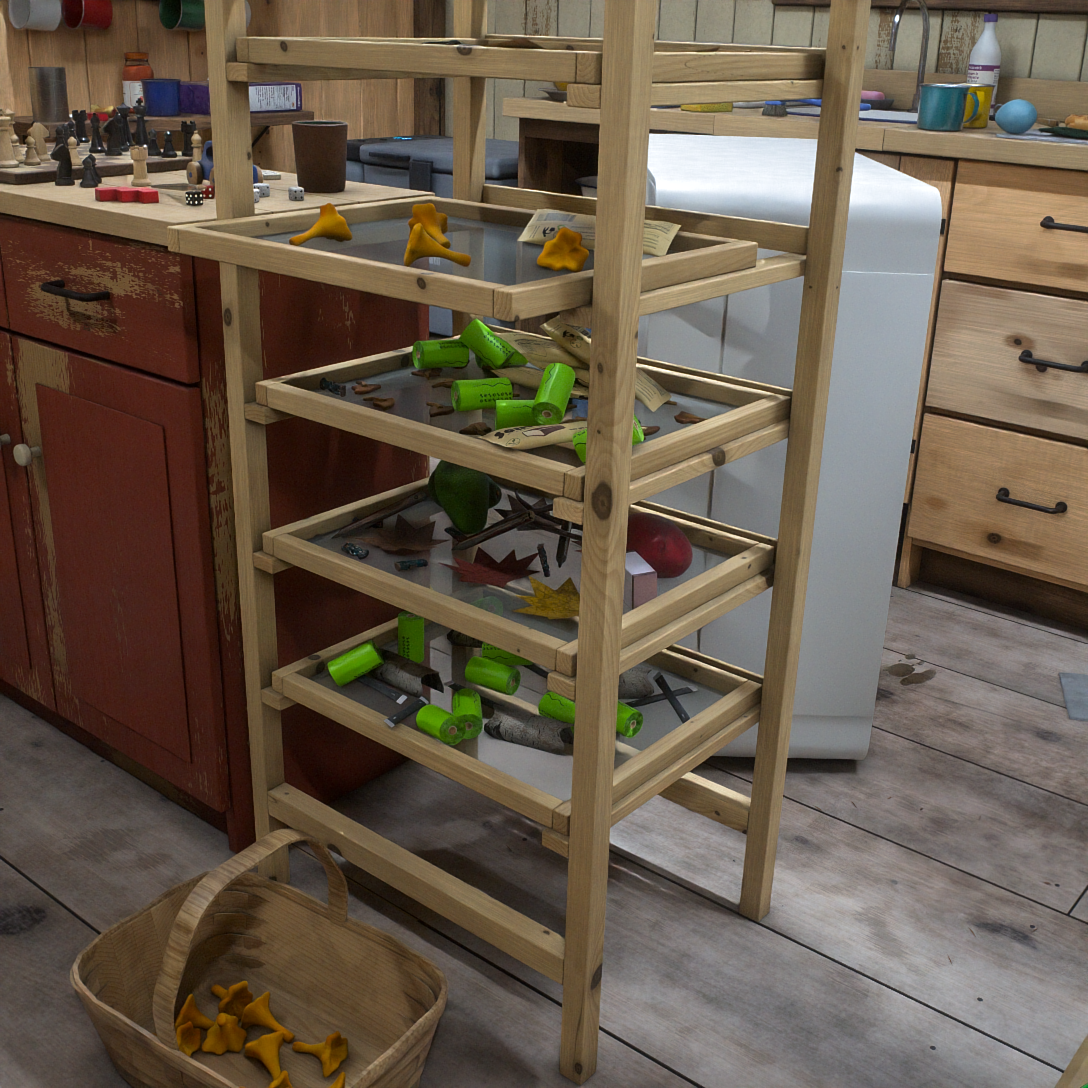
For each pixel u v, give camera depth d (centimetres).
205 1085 125.5
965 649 242.9
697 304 173.0
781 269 134.3
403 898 169.9
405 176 328.6
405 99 378.5
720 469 181.2
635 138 104.6
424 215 134.7
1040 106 277.8
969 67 278.3
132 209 151.7
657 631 135.8
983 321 240.4
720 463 134.8
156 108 295.1
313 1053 141.8
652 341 174.9
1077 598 251.5
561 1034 140.1
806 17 308.1
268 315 157.8
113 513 169.5
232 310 142.4
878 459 180.5
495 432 127.7
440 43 138.7
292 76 134.9
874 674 193.0
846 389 176.8
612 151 105.2
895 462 180.7
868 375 176.1
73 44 296.1
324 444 170.5
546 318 322.7
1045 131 230.1
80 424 168.8
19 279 169.5
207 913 152.5
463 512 154.9
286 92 318.5
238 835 176.8
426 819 186.8
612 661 122.7
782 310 172.9
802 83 128.0
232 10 131.3
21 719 209.5
